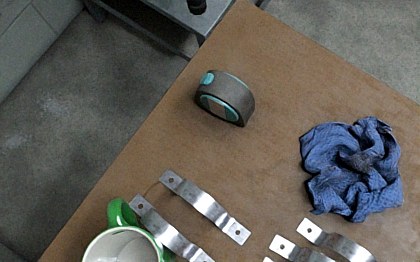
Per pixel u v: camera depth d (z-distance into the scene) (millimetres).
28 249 1333
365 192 500
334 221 507
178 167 517
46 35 1460
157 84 1485
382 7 1593
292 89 547
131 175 512
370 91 551
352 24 1571
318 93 547
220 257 492
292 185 516
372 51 1547
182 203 506
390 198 477
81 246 490
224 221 495
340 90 549
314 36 1553
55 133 1429
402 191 503
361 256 433
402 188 520
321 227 505
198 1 849
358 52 1544
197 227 500
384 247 502
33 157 1406
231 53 557
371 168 498
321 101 545
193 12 877
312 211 508
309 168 503
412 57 1546
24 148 1413
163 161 518
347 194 503
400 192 489
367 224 508
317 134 518
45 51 1499
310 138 523
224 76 475
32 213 1361
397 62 1539
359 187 501
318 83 551
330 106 543
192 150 523
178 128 529
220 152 523
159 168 516
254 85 547
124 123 1446
